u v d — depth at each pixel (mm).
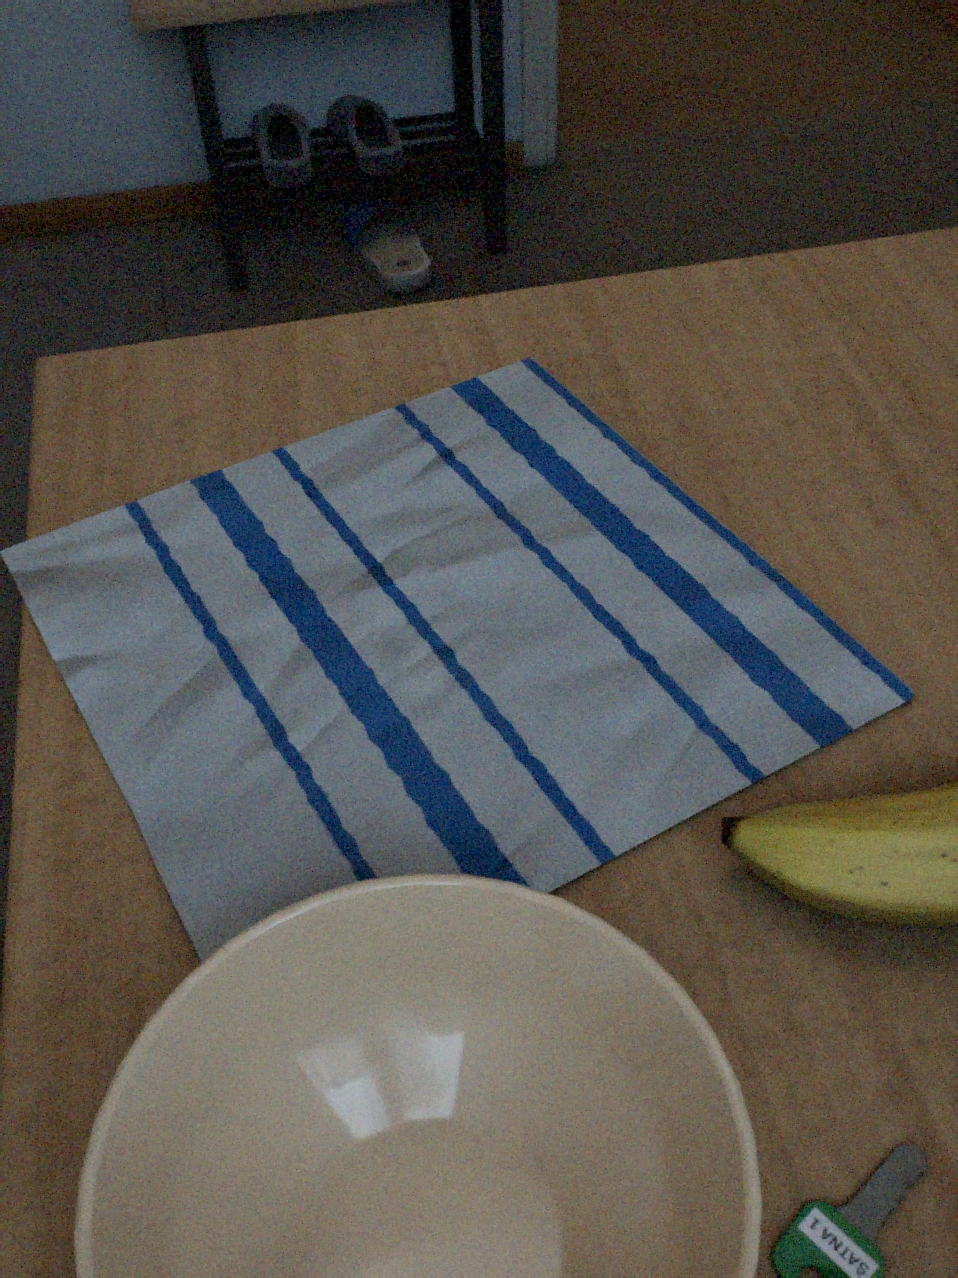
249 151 2128
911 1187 321
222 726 433
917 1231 314
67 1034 357
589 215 2242
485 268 2123
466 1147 326
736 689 439
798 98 2563
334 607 475
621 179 2336
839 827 360
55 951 376
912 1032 351
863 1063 345
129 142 2200
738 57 2719
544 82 2275
